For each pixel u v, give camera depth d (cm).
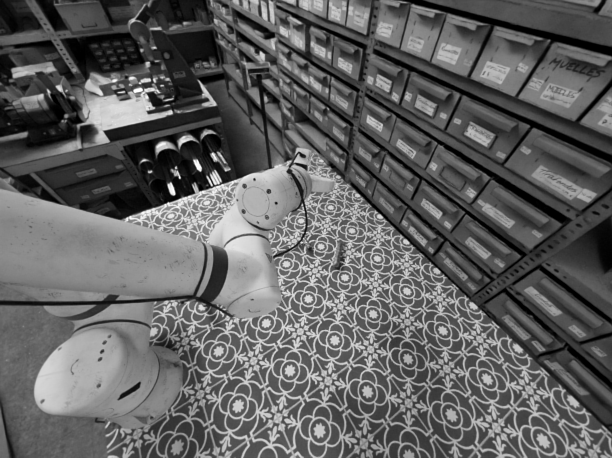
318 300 88.9
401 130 101.7
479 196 85.2
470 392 72.1
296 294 90.2
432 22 77.6
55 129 120.7
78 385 47.7
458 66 75.5
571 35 55.1
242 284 41.9
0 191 25.6
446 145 94.9
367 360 76.9
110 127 121.6
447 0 73.2
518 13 61.2
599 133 57.1
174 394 68.6
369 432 66.0
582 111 56.9
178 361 74.8
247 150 266.9
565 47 54.0
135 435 64.8
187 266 35.7
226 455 62.7
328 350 78.5
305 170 59.4
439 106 86.5
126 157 132.9
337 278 94.5
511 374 75.3
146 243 32.7
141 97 138.3
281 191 43.9
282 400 70.1
